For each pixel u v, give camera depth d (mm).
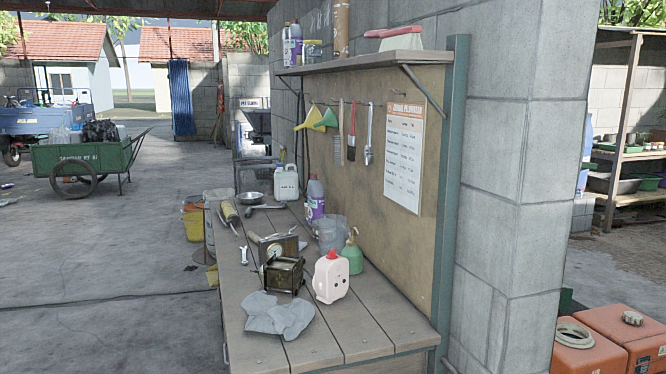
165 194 5747
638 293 3021
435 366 1161
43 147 5312
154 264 3502
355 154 1545
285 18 2852
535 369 996
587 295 2991
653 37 4664
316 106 2150
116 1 9862
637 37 3815
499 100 906
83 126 5483
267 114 5570
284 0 2844
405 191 1175
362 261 1505
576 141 878
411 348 1097
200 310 2787
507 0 858
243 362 1010
